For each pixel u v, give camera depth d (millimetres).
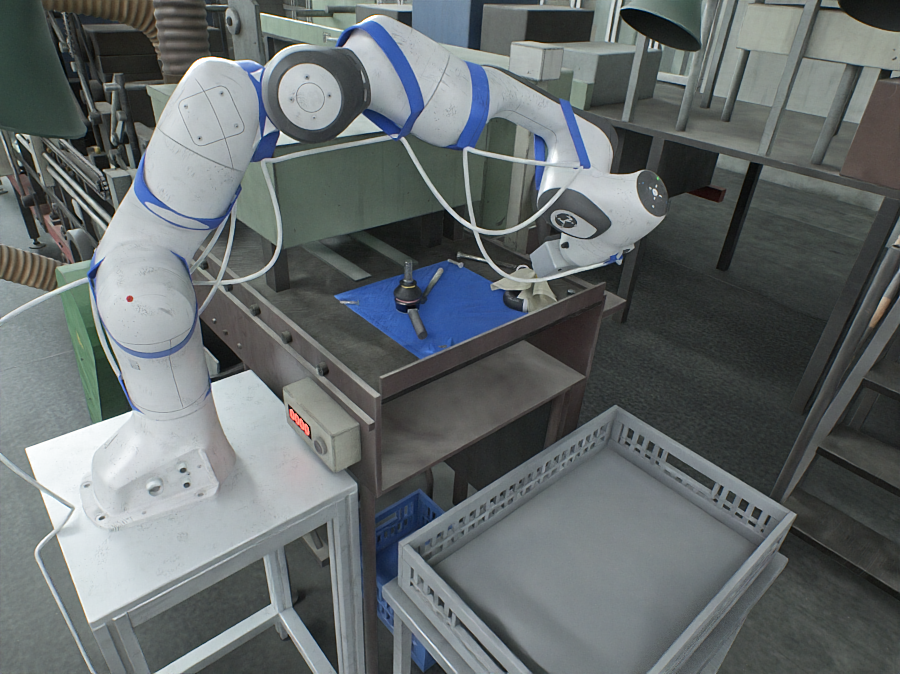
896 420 2638
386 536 1949
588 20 3495
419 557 959
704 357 2986
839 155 2501
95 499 889
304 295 1146
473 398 1220
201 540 851
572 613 1010
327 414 958
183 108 686
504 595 1032
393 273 1249
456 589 1036
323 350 977
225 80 684
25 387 2482
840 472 2333
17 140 2711
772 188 5528
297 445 1026
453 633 940
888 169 2110
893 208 2135
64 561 1802
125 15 1603
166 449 867
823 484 2271
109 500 856
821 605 1825
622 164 3043
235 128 705
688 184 3605
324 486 951
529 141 1241
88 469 952
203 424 893
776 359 3009
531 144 1249
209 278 1262
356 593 1101
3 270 1890
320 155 1027
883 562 1740
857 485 2277
